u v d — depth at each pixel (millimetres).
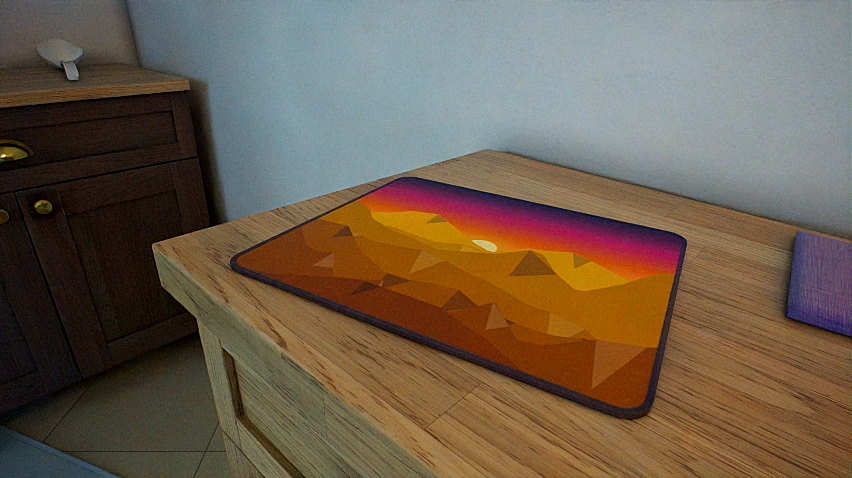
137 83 1045
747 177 465
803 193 438
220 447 1158
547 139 598
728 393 234
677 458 198
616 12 499
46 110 956
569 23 536
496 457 196
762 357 260
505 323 275
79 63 1327
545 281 320
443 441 202
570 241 377
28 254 1011
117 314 1196
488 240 374
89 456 1118
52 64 1193
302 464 362
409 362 247
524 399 226
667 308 295
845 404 229
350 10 762
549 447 201
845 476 192
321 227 385
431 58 682
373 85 779
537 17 559
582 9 521
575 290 310
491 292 305
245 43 999
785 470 194
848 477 191
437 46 668
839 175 416
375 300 292
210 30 1081
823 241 382
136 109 1076
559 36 548
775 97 430
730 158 470
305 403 251
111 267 1151
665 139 505
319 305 291
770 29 418
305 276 315
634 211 450
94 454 1124
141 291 1222
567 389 228
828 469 194
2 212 931
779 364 255
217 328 311
